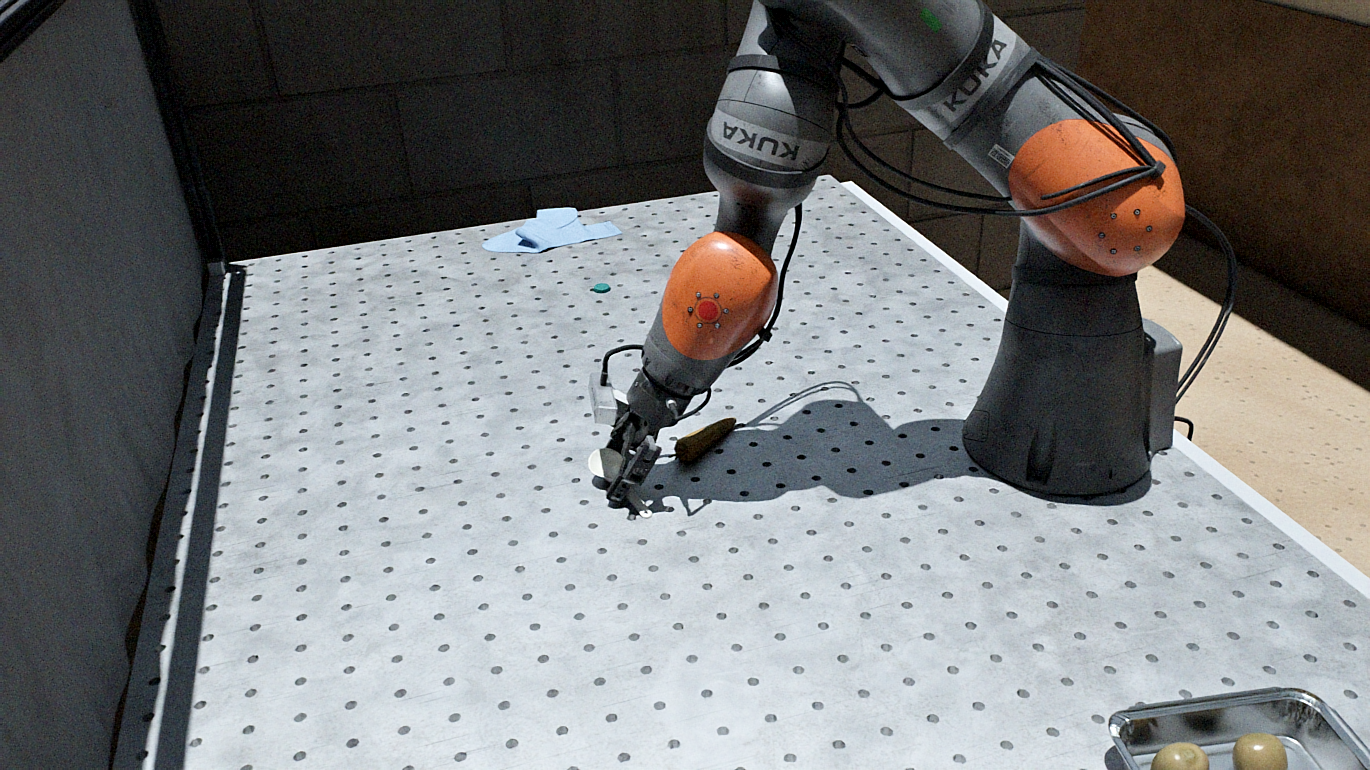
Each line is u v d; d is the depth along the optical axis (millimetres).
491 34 2147
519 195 2324
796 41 1169
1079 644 1131
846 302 1854
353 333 1818
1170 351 1369
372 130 2168
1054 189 1163
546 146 2291
